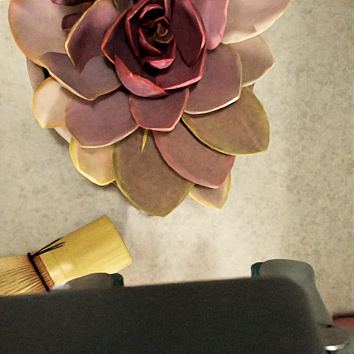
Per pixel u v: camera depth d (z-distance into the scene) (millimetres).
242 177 358
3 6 341
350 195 363
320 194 362
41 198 352
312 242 364
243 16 246
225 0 228
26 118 347
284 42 352
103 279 146
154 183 264
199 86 250
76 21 240
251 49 247
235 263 363
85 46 252
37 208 353
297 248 364
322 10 352
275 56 352
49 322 56
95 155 276
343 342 113
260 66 244
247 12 245
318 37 353
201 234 360
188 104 247
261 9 241
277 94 355
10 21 265
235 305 56
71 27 257
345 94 357
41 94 272
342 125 359
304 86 355
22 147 349
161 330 53
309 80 355
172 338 52
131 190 262
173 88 235
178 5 240
